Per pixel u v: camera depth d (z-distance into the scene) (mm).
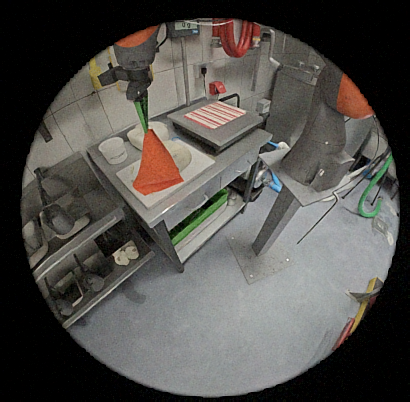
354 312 1119
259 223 1647
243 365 973
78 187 849
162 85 943
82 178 840
